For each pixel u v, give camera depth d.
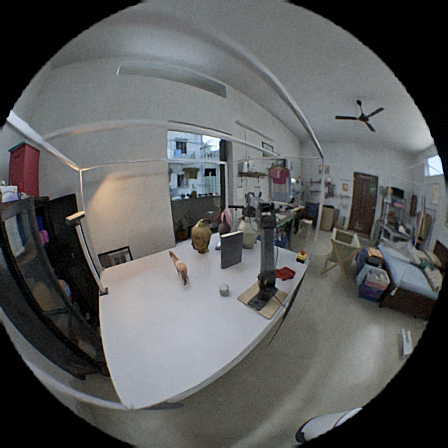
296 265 0.820
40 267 0.339
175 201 3.201
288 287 0.634
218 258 0.993
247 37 0.369
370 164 1.919
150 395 0.141
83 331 0.534
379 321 0.432
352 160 2.425
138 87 0.746
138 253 1.263
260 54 0.620
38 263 0.307
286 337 0.881
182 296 0.628
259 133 2.052
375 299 0.730
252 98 1.744
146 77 0.731
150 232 1.314
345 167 2.711
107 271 0.763
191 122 1.281
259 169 2.302
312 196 3.967
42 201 0.399
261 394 0.394
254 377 0.563
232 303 0.579
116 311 0.463
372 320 0.525
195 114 1.275
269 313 0.485
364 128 1.202
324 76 0.590
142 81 0.733
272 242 0.571
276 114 2.232
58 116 0.317
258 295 0.582
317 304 1.157
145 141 1.044
